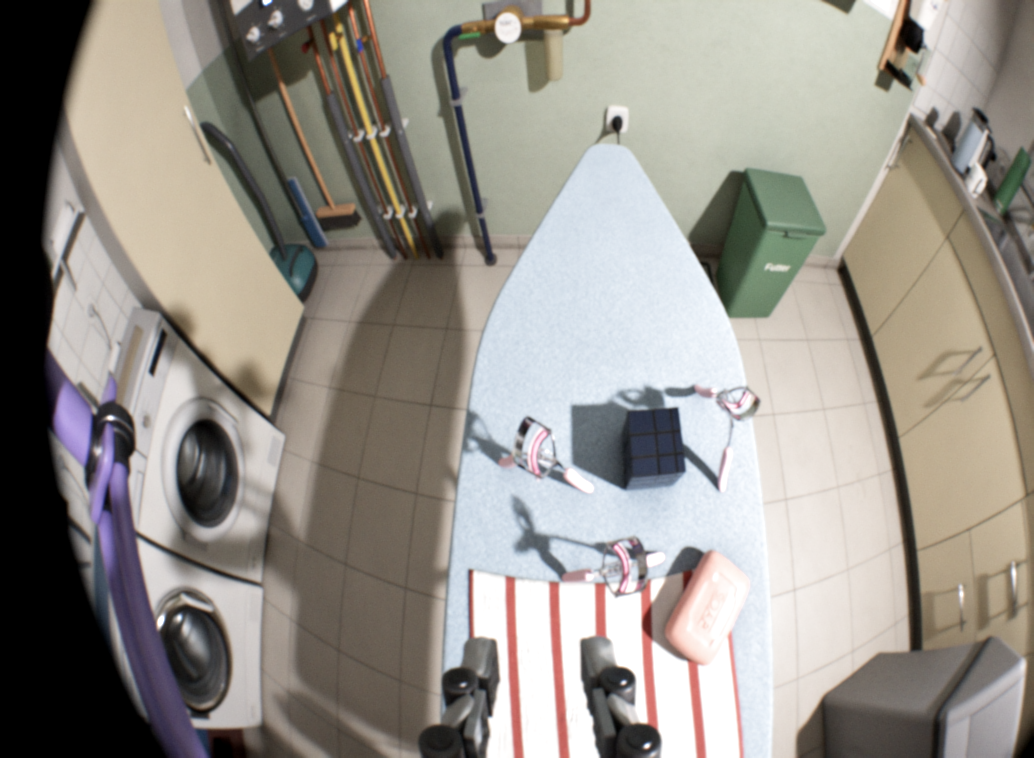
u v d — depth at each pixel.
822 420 1.286
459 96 1.062
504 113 1.196
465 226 1.594
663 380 0.422
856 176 1.271
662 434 0.331
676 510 0.347
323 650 0.746
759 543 0.324
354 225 1.463
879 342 1.312
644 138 1.268
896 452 1.158
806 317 1.548
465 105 1.163
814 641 0.850
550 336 0.447
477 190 1.348
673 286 0.491
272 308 1.120
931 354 0.956
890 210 1.220
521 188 1.444
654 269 0.505
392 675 0.774
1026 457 0.382
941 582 0.660
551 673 0.261
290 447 1.118
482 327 1.473
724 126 1.204
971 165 0.788
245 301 0.943
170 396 0.480
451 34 0.896
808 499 1.127
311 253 1.484
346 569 0.931
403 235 1.625
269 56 0.838
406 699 0.739
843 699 0.625
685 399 0.410
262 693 0.524
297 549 0.916
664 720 0.236
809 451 1.223
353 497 1.071
